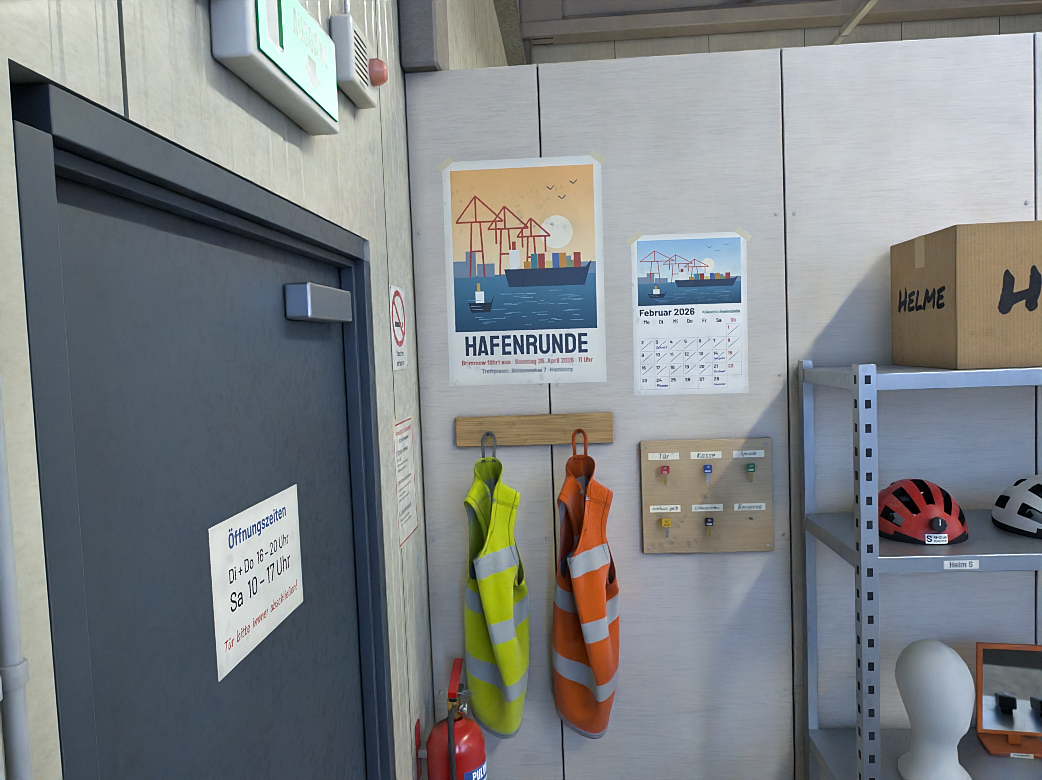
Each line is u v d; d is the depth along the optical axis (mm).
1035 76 1831
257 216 994
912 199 1867
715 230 1906
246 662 1021
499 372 1962
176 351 869
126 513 761
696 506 1933
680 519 1938
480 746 1783
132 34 715
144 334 805
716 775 1987
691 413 1937
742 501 1924
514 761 2026
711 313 1917
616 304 1934
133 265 789
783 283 1901
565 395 1957
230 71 925
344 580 1461
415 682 1828
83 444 698
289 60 983
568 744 2011
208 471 935
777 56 1870
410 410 1873
